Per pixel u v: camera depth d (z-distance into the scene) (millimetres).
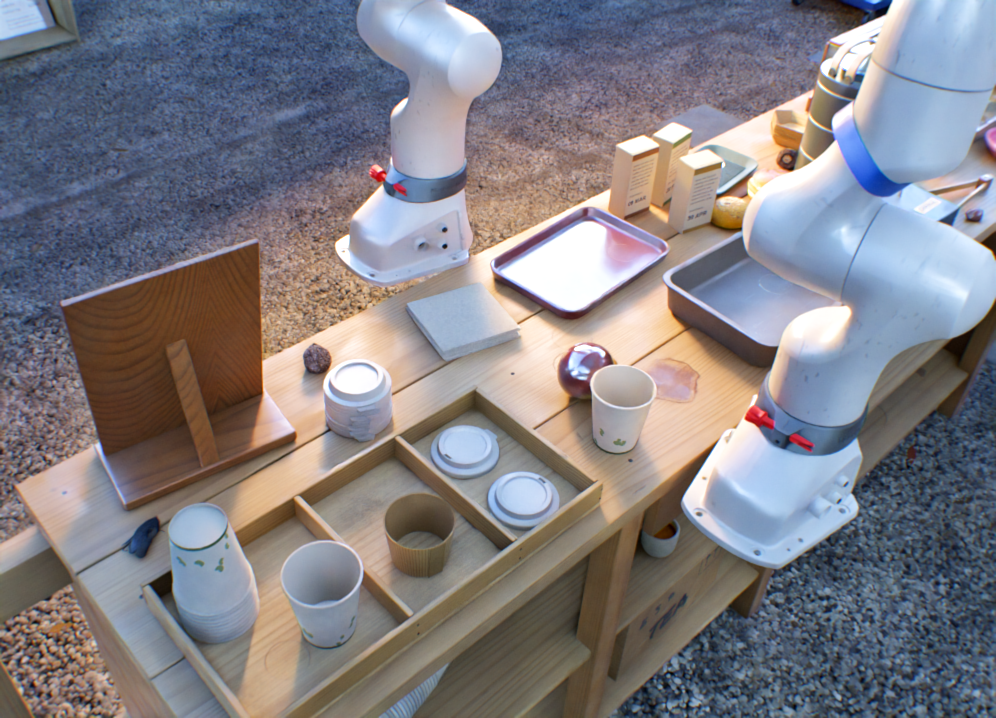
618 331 1376
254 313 1095
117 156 3406
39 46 4001
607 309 1414
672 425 1234
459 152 1409
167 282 974
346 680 918
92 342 977
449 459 1145
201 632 952
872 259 901
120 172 3323
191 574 900
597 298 1398
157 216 3112
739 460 1082
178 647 964
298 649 963
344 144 3518
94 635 1286
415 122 1343
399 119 1361
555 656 1423
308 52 4135
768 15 4679
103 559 1049
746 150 1804
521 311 1404
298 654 959
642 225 1591
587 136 3632
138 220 3096
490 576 1021
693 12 4657
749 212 976
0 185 3242
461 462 1142
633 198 1582
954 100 802
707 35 4428
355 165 3407
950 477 2356
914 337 923
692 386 1292
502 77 3996
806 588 2092
